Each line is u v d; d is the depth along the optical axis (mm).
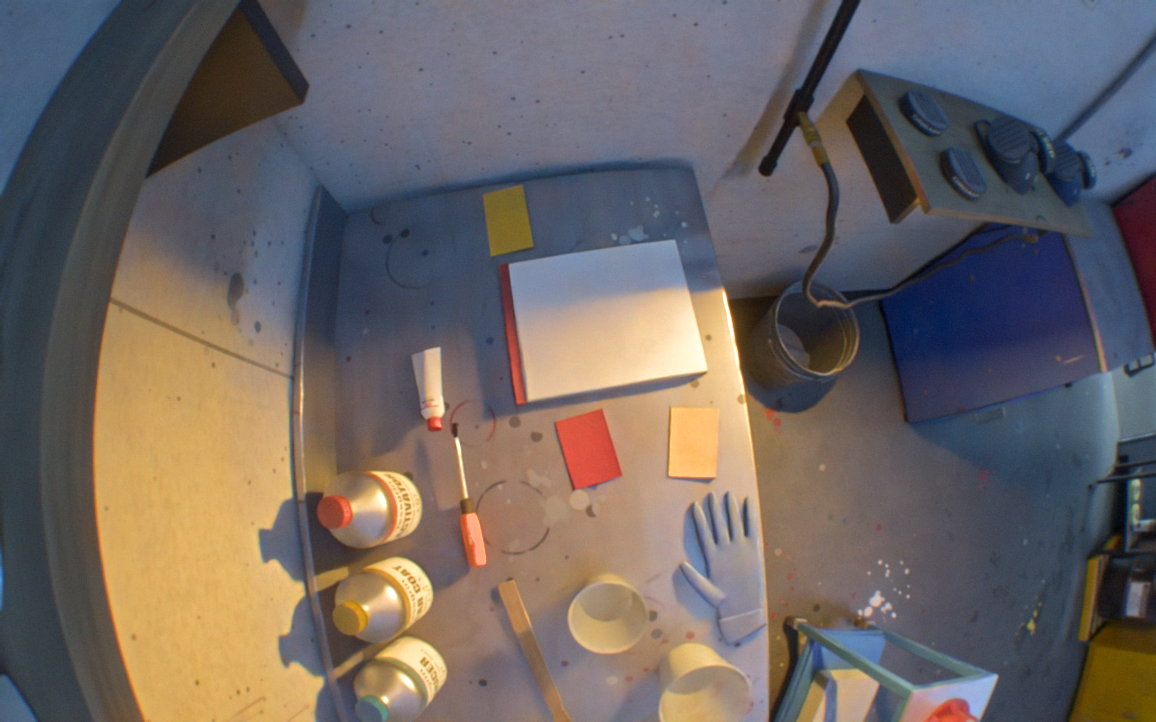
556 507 636
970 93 507
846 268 1354
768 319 1347
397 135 627
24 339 66
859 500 1492
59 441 67
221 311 434
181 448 343
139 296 294
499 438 660
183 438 349
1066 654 1155
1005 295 933
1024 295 851
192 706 234
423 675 497
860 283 1504
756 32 480
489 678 576
